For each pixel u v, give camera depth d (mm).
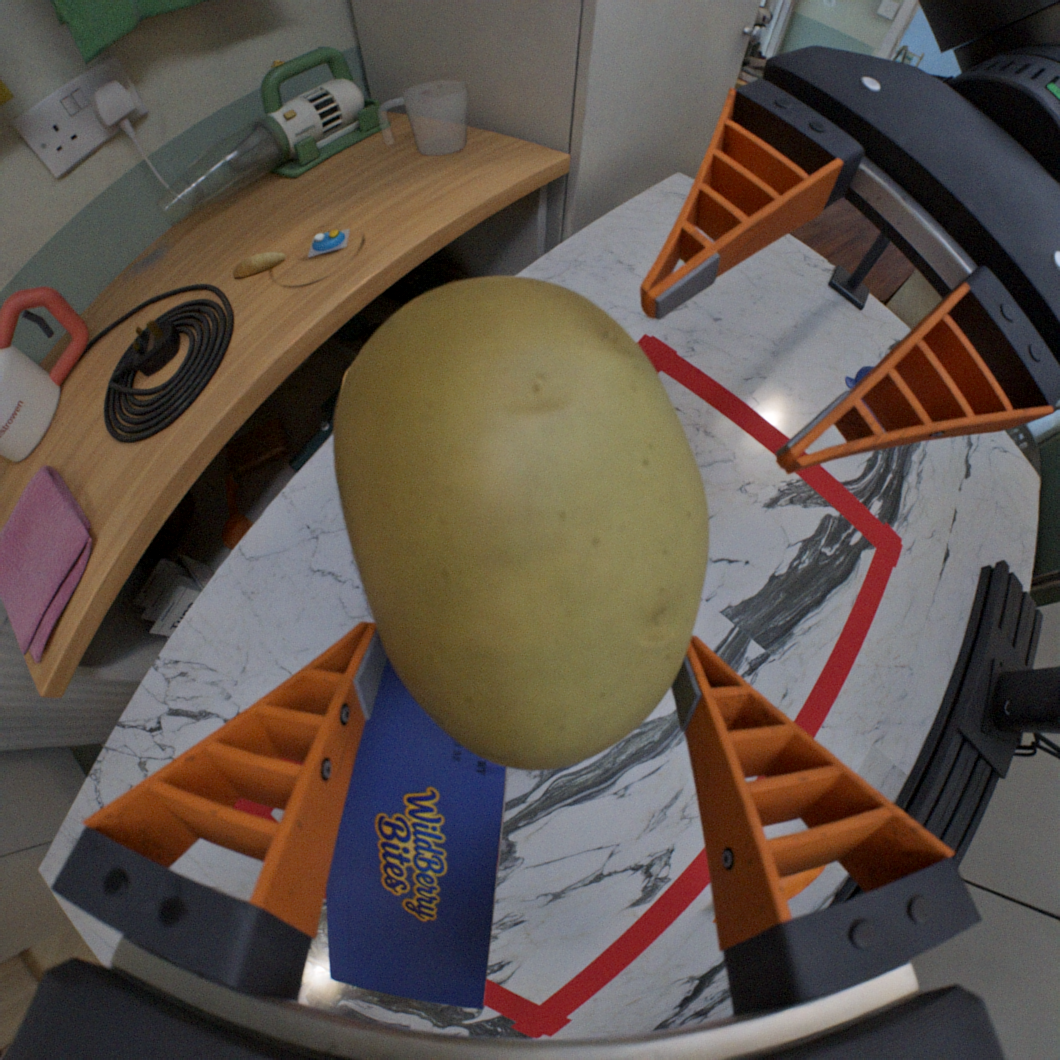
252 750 69
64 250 303
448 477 55
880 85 54
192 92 295
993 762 253
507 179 416
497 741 69
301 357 364
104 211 319
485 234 644
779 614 348
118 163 289
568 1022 235
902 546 367
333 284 363
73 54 154
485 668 62
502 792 132
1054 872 237
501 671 62
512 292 62
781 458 79
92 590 274
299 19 309
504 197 422
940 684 324
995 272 57
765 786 59
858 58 55
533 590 57
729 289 454
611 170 532
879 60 53
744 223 74
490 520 55
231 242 396
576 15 265
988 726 261
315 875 53
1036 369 52
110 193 309
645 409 61
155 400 322
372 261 371
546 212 581
